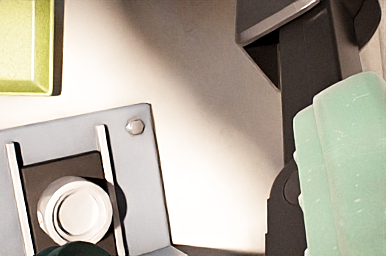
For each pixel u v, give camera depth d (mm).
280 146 599
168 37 542
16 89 472
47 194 465
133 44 528
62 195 461
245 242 588
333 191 59
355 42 139
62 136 494
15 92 468
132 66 529
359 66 132
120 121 514
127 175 519
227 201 577
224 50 567
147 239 531
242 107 578
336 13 136
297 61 128
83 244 96
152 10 534
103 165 500
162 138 545
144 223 529
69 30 503
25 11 482
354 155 61
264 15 141
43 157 488
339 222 54
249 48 148
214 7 559
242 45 144
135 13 527
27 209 476
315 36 130
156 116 541
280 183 101
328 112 70
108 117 509
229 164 576
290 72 127
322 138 67
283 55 133
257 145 588
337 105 70
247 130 582
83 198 475
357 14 151
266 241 95
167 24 540
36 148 485
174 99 547
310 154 67
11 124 487
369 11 149
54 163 480
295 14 137
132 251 525
